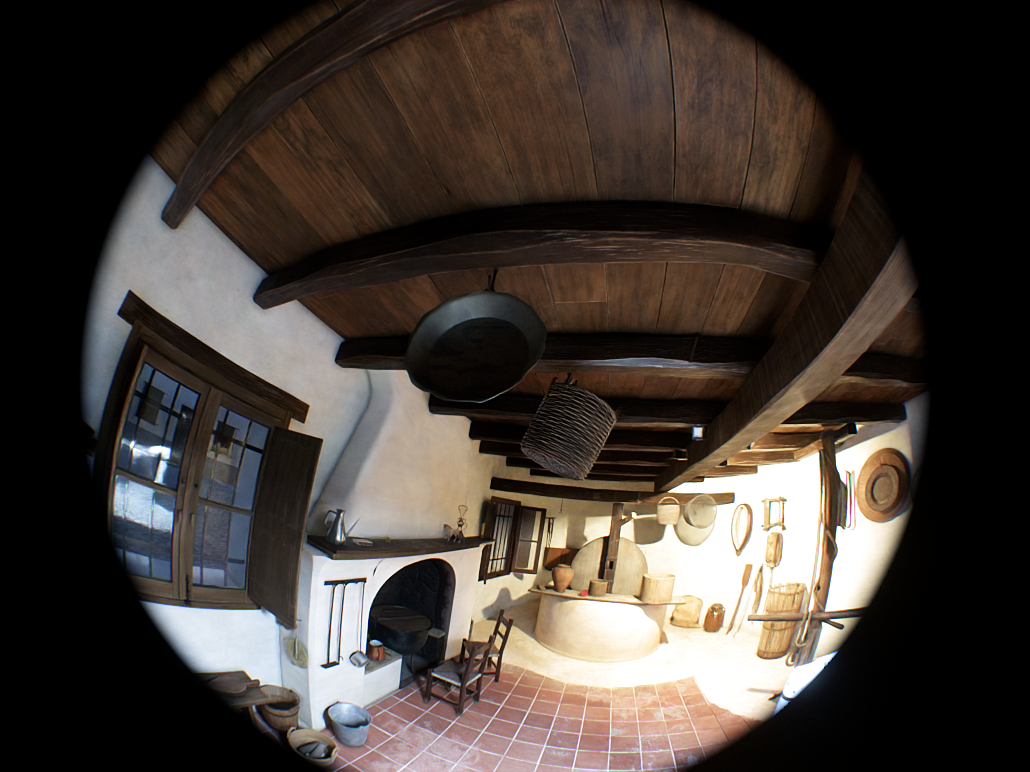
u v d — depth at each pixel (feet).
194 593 2.302
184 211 2.095
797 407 3.156
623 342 4.732
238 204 2.832
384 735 3.266
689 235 2.269
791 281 2.797
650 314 4.308
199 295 3.133
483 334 2.948
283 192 2.802
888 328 2.364
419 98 1.875
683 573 14.181
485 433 11.017
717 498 13.618
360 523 5.758
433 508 8.669
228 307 3.738
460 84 1.752
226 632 2.617
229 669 2.199
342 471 6.144
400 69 1.570
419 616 8.119
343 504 5.531
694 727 3.242
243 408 4.056
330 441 6.219
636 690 6.129
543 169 2.532
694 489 16.051
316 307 5.444
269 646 3.397
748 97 1.166
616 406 7.248
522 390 7.874
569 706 5.603
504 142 2.303
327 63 1.074
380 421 6.948
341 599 4.646
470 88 1.790
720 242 2.182
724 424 5.228
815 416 5.380
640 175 2.354
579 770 2.591
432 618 8.994
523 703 5.803
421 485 8.164
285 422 5.040
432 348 2.896
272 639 3.551
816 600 3.704
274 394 4.813
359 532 5.683
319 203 3.050
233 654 2.495
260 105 1.226
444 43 1.361
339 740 2.502
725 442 5.106
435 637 8.188
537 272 3.968
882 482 4.076
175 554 2.231
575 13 1.019
